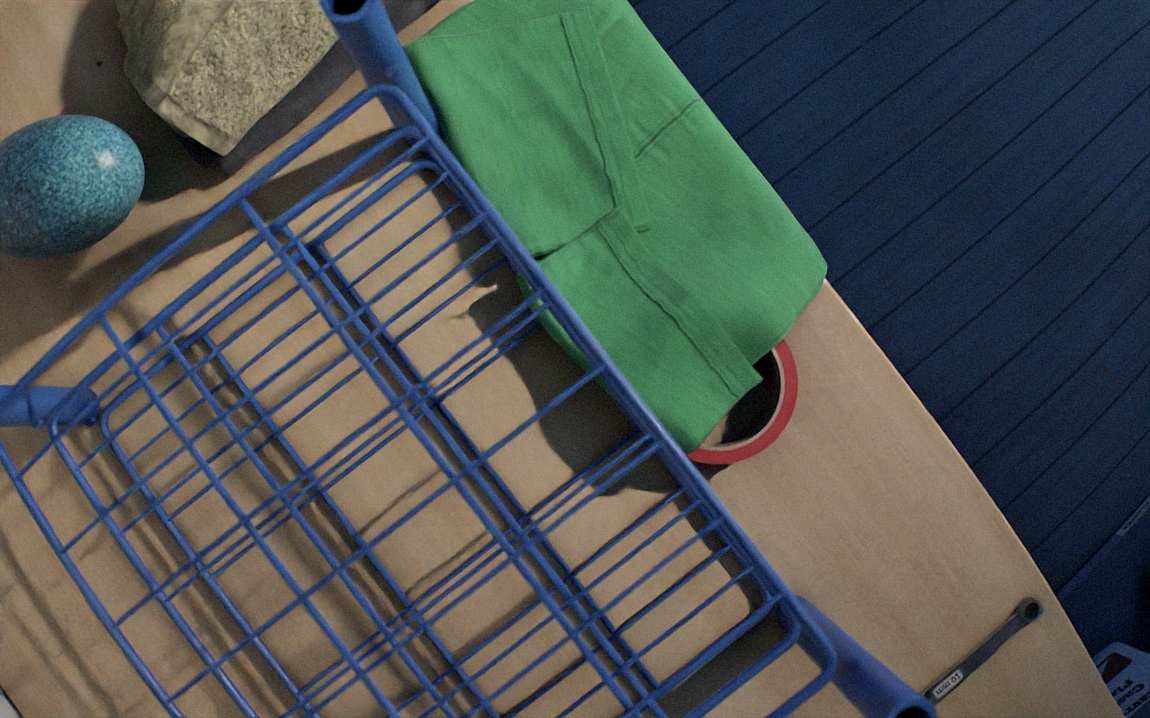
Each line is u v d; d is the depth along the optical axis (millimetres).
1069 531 1375
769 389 500
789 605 371
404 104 376
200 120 458
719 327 468
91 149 425
